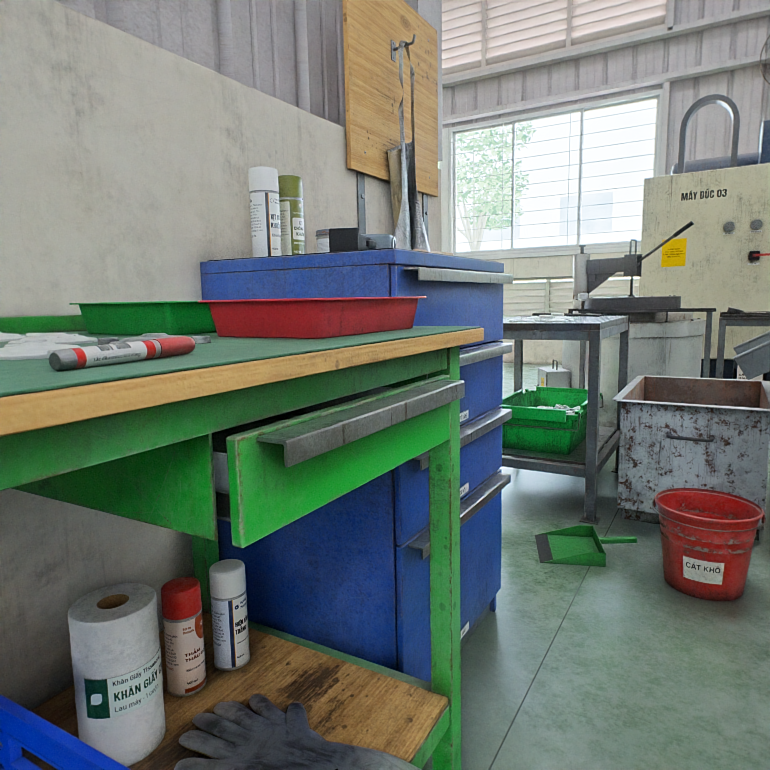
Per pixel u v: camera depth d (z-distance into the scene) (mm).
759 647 1513
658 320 3481
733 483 2124
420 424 801
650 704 1310
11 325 963
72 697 1022
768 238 4031
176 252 1248
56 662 1069
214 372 452
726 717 1268
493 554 1612
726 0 6479
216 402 501
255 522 522
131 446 431
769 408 2127
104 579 1143
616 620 1644
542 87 7541
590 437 2306
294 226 1380
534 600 1758
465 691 1360
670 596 1770
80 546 1096
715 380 2758
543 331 2348
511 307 8056
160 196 1207
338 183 1746
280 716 942
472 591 1484
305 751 844
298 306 717
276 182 1296
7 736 721
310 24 1853
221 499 537
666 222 4324
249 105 1412
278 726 911
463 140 8046
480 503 1404
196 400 482
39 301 1007
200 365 445
